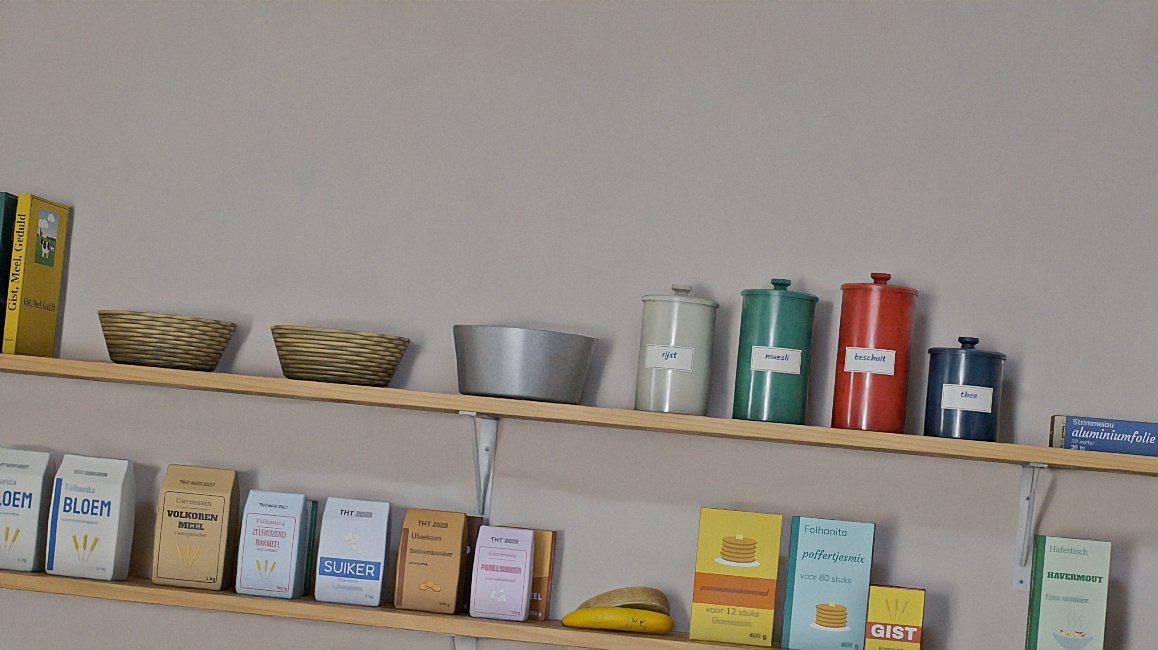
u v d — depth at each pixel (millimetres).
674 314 3655
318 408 3884
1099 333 3750
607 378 3833
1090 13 3784
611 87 3864
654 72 3857
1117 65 3774
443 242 3878
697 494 3805
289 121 3921
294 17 3931
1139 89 3767
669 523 3807
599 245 3849
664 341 3656
